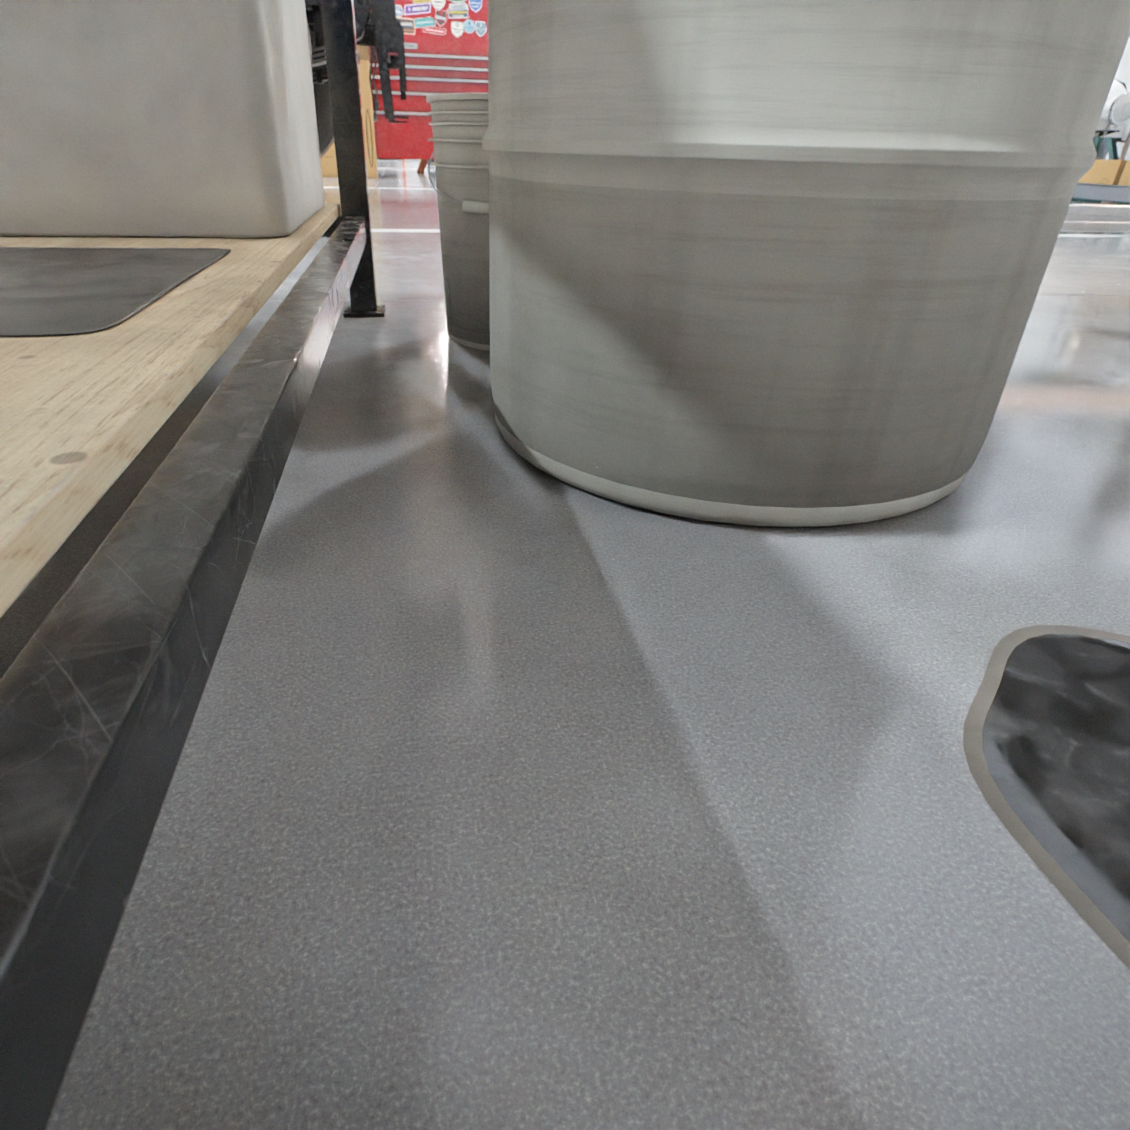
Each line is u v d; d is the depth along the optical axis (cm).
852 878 34.0
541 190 60.4
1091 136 56.9
